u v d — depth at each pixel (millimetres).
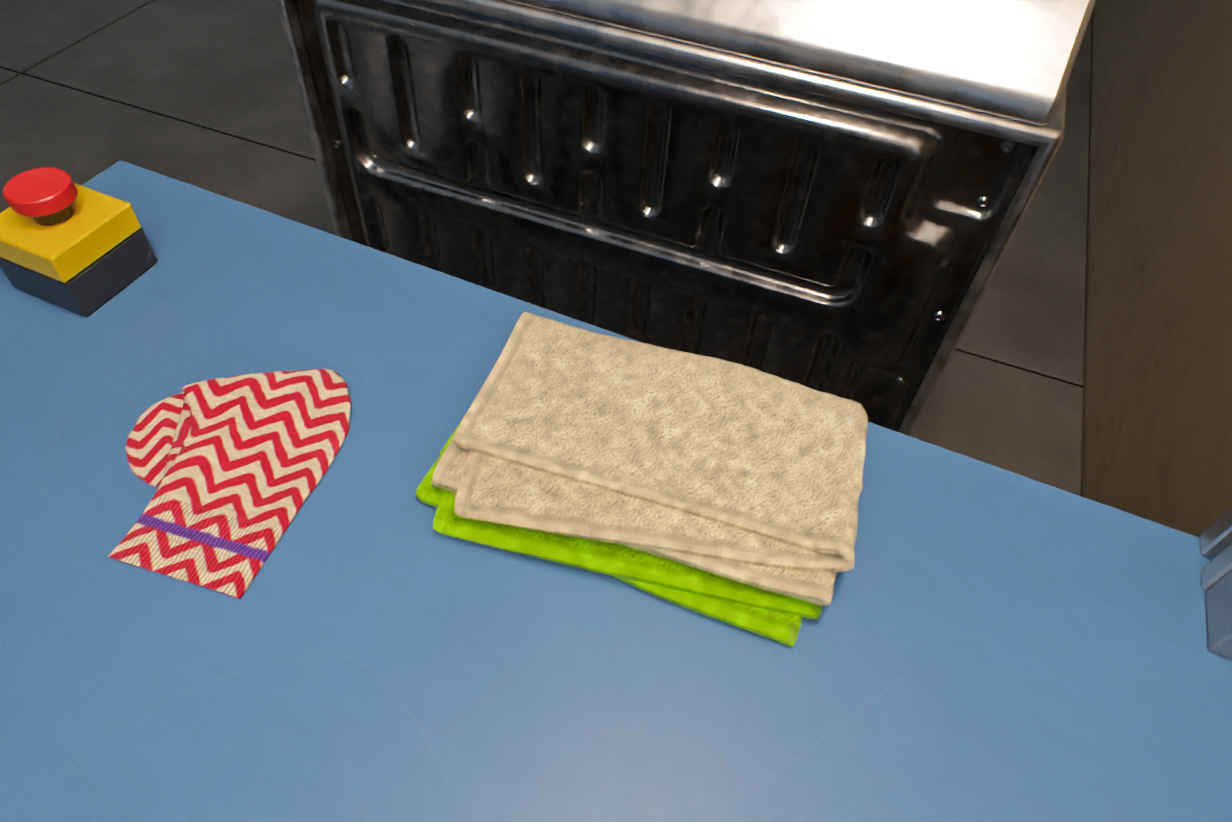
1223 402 1122
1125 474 1358
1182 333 1320
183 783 385
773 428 501
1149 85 1936
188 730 400
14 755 389
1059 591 474
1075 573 482
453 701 416
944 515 504
